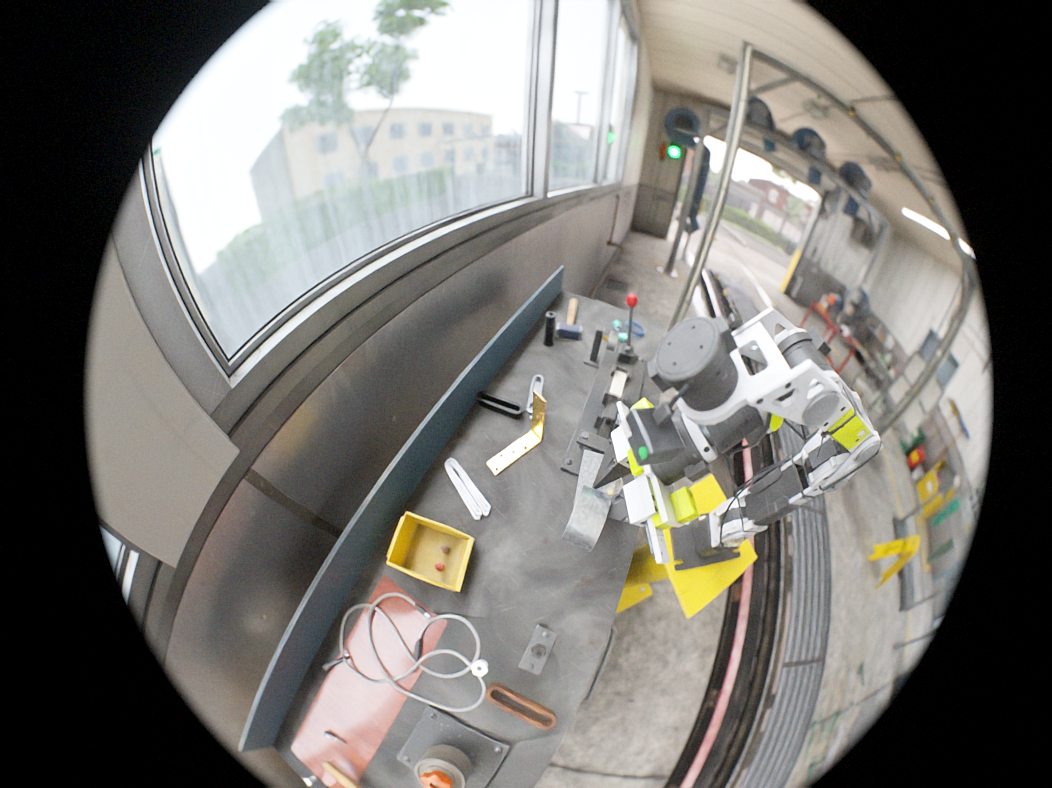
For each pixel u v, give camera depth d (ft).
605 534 1.671
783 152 7.994
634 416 0.652
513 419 2.280
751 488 1.183
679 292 11.153
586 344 3.018
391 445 2.092
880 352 8.479
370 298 1.457
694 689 2.287
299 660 0.688
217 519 0.596
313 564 1.343
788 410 0.483
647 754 1.559
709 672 2.443
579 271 6.708
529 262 3.588
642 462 0.617
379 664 0.935
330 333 1.216
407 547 1.472
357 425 1.652
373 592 1.263
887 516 3.186
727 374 0.538
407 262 1.631
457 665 1.055
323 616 0.964
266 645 0.715
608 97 4.029
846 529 3.554
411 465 1.687
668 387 0.663
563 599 1.383
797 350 0.500
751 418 0.597
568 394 2.499
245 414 0.797
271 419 0.956
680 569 1.499
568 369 2.723
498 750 0.663
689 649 2.825
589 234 6.425
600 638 1.211
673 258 12.155
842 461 0.608
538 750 0.695
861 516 3.629
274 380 0.952
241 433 0.762
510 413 2.239
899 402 3.658
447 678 0.987
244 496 0.795
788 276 14.538
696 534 1.626
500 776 0.534
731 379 0.547
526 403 2.403
